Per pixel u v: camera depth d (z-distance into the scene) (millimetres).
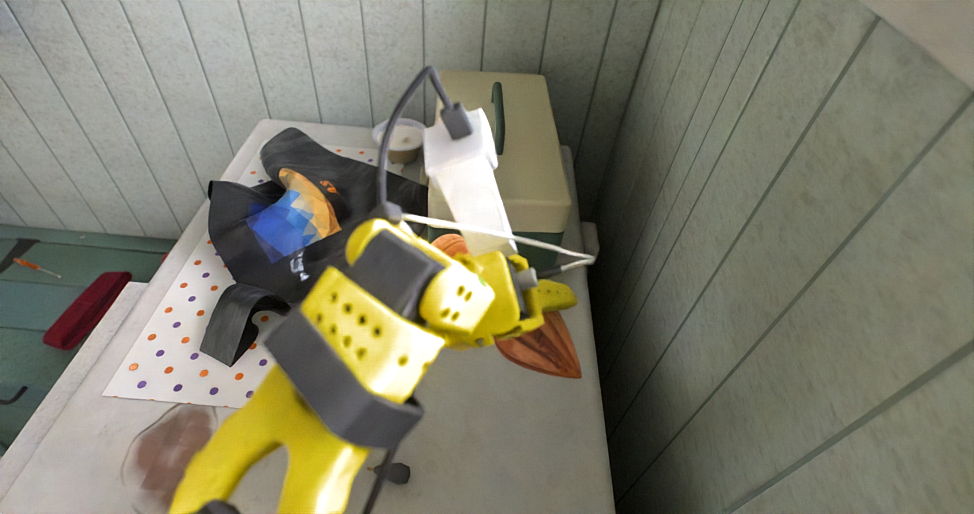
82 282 1068
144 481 444
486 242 264
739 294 440
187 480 200
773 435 375
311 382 185
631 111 820
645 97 752
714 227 499
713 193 507
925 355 257
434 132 273
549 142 618
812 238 351
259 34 798
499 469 469
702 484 475
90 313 1012
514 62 803
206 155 984
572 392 529
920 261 265
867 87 313
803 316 353
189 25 795
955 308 243
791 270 371
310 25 781
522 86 713
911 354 265
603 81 816
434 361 545
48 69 869
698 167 547
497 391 525
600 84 821
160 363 523
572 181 786
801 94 379
